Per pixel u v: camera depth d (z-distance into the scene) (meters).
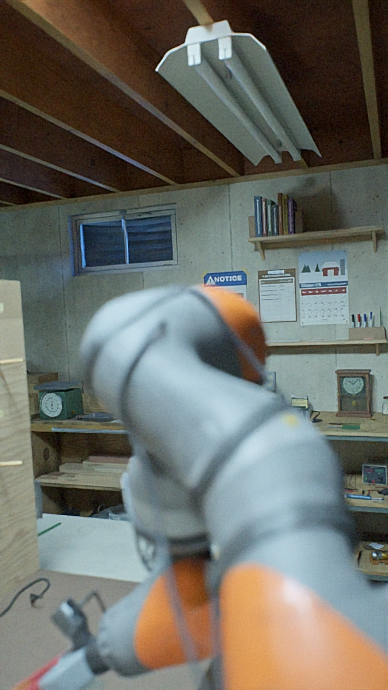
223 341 0.617
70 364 3.936
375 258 3.202
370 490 2.991
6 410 1.380
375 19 2.063
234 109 1.990
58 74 2.292
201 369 0.557
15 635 1.186
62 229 3.867
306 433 0.499
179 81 1.762
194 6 1.476
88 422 3.272
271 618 0.374
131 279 3.724
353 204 3.218
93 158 3.362
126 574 1.651
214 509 0.482
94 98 2.567
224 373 0.629
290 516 0.423
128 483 0.707
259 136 2.330
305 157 3.185
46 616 1.255
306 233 3.133
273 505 0.438
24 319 4.033
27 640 1.165
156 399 0.539
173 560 0.809
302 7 1.955
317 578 0.383
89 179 3.318
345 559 0.403
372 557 2.919
